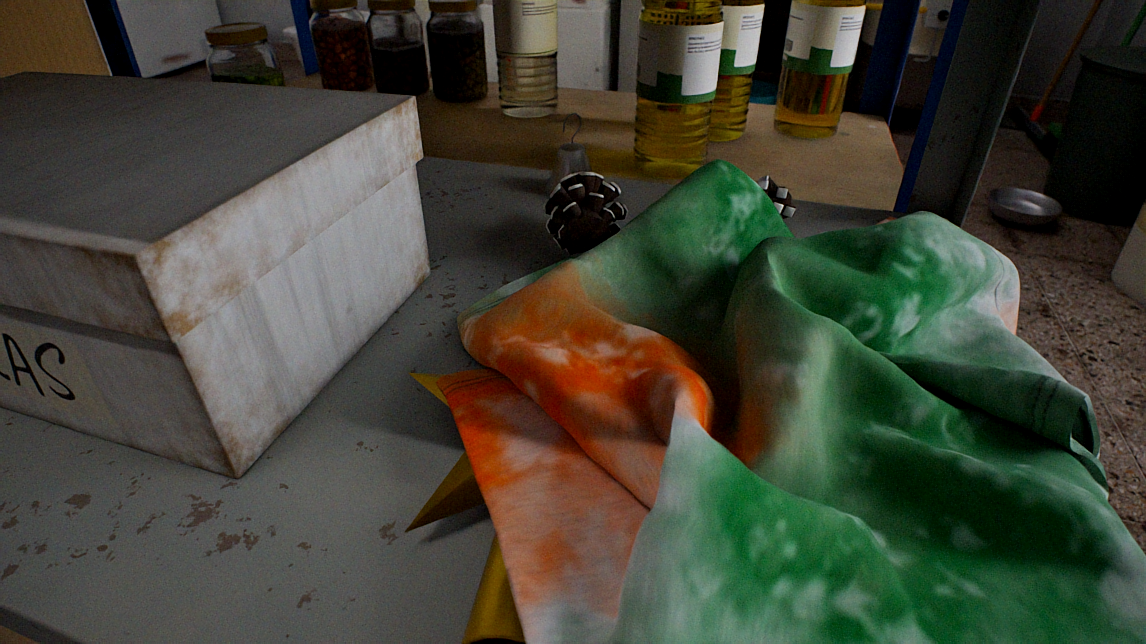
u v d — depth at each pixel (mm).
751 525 204
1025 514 236
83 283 228
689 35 574
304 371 316
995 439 294
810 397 264
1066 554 226
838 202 613
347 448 300
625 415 246
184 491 277
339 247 327
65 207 243
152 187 258
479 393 290
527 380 272
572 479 247
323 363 330
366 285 357
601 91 936
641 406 262
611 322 310
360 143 322
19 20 479
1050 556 228
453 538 258
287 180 276
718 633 196
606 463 243
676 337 363
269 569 246
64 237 222
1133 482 982
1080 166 1732
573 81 2476
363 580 242
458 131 788
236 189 255
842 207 519
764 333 283
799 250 334
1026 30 398
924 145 512
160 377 254
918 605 221
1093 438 296
